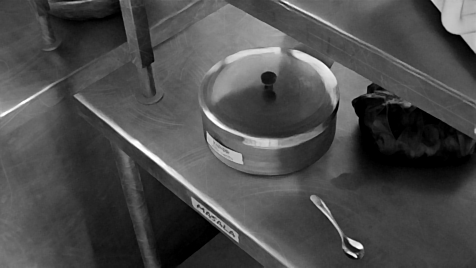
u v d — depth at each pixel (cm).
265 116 92.2
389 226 87.8
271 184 94.3
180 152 99.7
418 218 88.5
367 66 60.1
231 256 161.6
